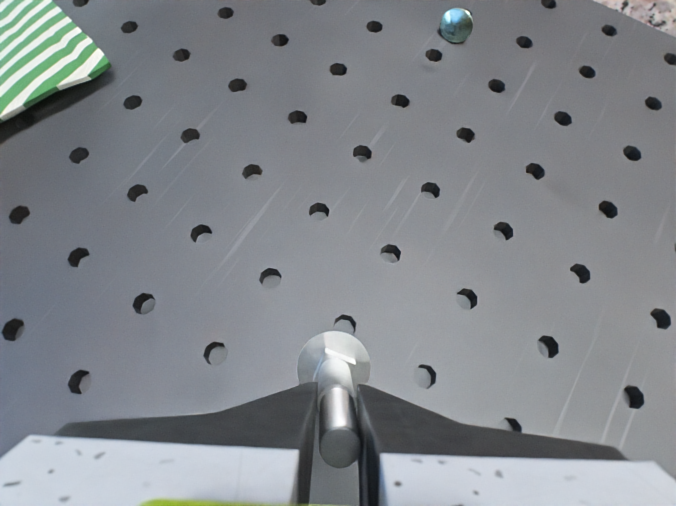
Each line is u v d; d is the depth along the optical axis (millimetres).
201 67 317
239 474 55
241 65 318
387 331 249
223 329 247
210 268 260
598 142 301
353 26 336
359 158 305
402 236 271
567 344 248
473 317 253
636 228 277
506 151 296
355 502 217
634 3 339
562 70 325
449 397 236
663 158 298
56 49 290
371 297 256
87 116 299
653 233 276
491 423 232
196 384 236
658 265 268
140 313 259
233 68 317
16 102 276
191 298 253
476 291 259
